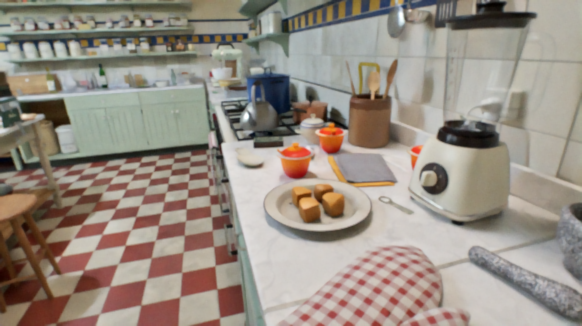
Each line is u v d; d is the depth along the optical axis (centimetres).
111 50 373.2
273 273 47.4
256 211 66.0
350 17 137.2
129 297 160.0
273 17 225.6
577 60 55.7
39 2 317.7
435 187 59.8
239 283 167.7
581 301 35.7
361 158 92.7
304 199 62.1
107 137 360.4
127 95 350.8
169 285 167.7
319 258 50.5
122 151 370.5
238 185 79.1
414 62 99.8
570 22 55.9
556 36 58.6
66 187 299.1
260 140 109.4
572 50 56.3
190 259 188.6
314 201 61.1
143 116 363.3
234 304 153.7
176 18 361.2
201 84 373.5
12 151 342.1
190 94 369.3
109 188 293.6
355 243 54.0
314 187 73.9
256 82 129.0
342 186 72.2
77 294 162.8
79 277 175.5
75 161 366.1
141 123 365.4
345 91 138.7
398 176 81.1
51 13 344.6
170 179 309.9
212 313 148.7
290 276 46.7
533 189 64.1
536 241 52.8
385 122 101.6
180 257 190.7
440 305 40.3
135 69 387.7
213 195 272.1
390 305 37.6
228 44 301.5
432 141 61.8
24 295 162.7
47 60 358.5
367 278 42.0
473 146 55.6
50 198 276.5
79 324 144.2
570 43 56.4
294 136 121.6
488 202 57.1
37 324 144.5
